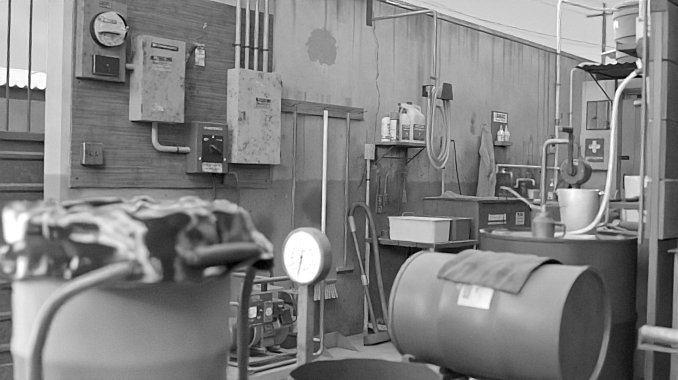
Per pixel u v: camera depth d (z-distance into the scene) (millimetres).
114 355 1606
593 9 8008
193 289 1688
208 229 1684
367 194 5353
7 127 3703
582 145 7822
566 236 2848
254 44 4537
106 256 1544
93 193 3792
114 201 2059
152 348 1632
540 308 2244
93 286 1507
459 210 5528
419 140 5557
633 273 2769
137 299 1615
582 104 7964
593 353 2417
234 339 4124
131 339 1614
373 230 5218
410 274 2587
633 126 7576
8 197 3723
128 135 3914
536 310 2250
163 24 4053
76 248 1560
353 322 5309
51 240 1577
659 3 2613
